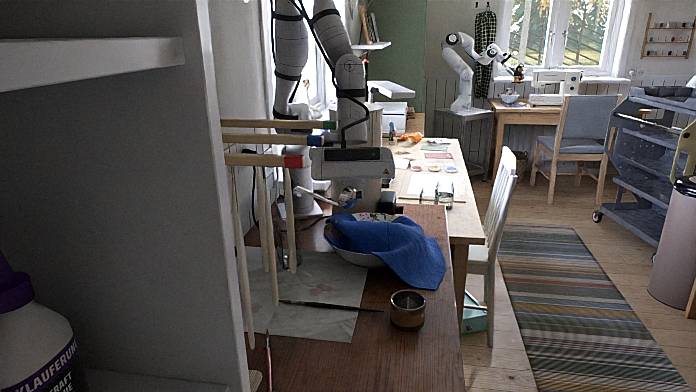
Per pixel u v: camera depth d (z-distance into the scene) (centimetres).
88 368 43.1
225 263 36.1
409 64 369.7
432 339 82.8
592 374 192.9
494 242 192.7
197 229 35.5
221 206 34.6
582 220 346.6
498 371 196.2
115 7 30.3
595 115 349.1
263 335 84.6
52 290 40.3
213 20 104.1
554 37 431.3
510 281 264.1
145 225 36.2
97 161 34.8
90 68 22.0
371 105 121.2
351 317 89.2
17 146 35.6
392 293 97.4
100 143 34.2
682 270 231.0
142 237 36.6
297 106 128.2
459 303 164.1
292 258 88.3
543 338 215.6
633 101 297.9
